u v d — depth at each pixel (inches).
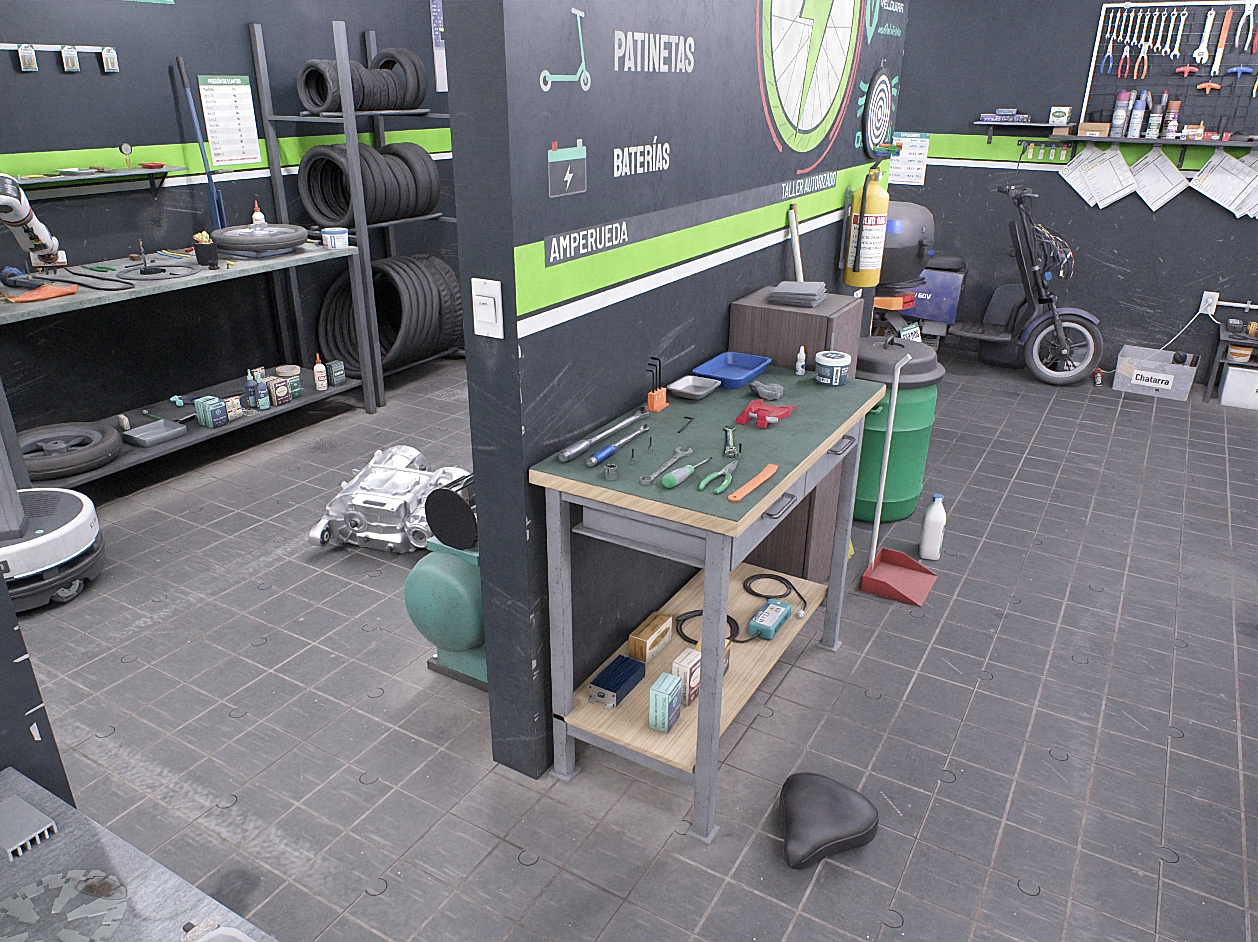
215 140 171.79
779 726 98.11
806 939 73.86
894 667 108.15
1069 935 74.44
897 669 107.79
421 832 83.92
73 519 119.32
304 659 108.54
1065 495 153.53
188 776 90.32
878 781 90.56
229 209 177.53
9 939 34.51
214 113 170.45
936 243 229.75
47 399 155.42
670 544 76.33
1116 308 214.33
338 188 190.34
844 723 98.67
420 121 216.09
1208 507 149.71
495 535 81.04
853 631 115.13
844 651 111.08
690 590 108.92
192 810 86.16
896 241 165.10
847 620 117.54
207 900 36.31
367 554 132.43
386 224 189.87
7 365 148.78
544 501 80.42
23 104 142.70
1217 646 112.80
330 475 158.37
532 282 71.96
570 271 76.24
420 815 85.85
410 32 207.58
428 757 93.15
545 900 77.12
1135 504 150.57
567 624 83.63
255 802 87.18
